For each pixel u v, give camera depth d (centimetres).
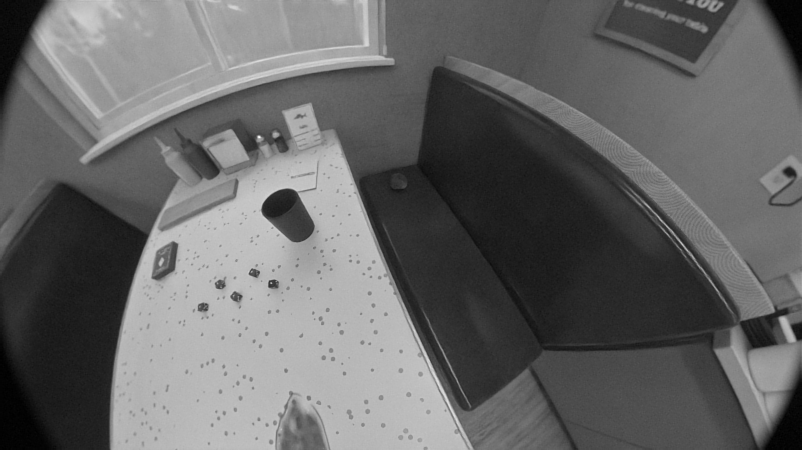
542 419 60.7
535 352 47.6
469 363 46.5
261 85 43.2
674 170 34.2
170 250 29.3
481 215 65.9
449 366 46.1
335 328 27.3
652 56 27.4
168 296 24.8
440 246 70.5
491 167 53.4
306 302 29.3
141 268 26.6
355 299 30.5
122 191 35.1
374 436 18.2
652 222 19.0
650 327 19.9
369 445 17.4
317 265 33.7
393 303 30.6
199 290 27.2
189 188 44.3
